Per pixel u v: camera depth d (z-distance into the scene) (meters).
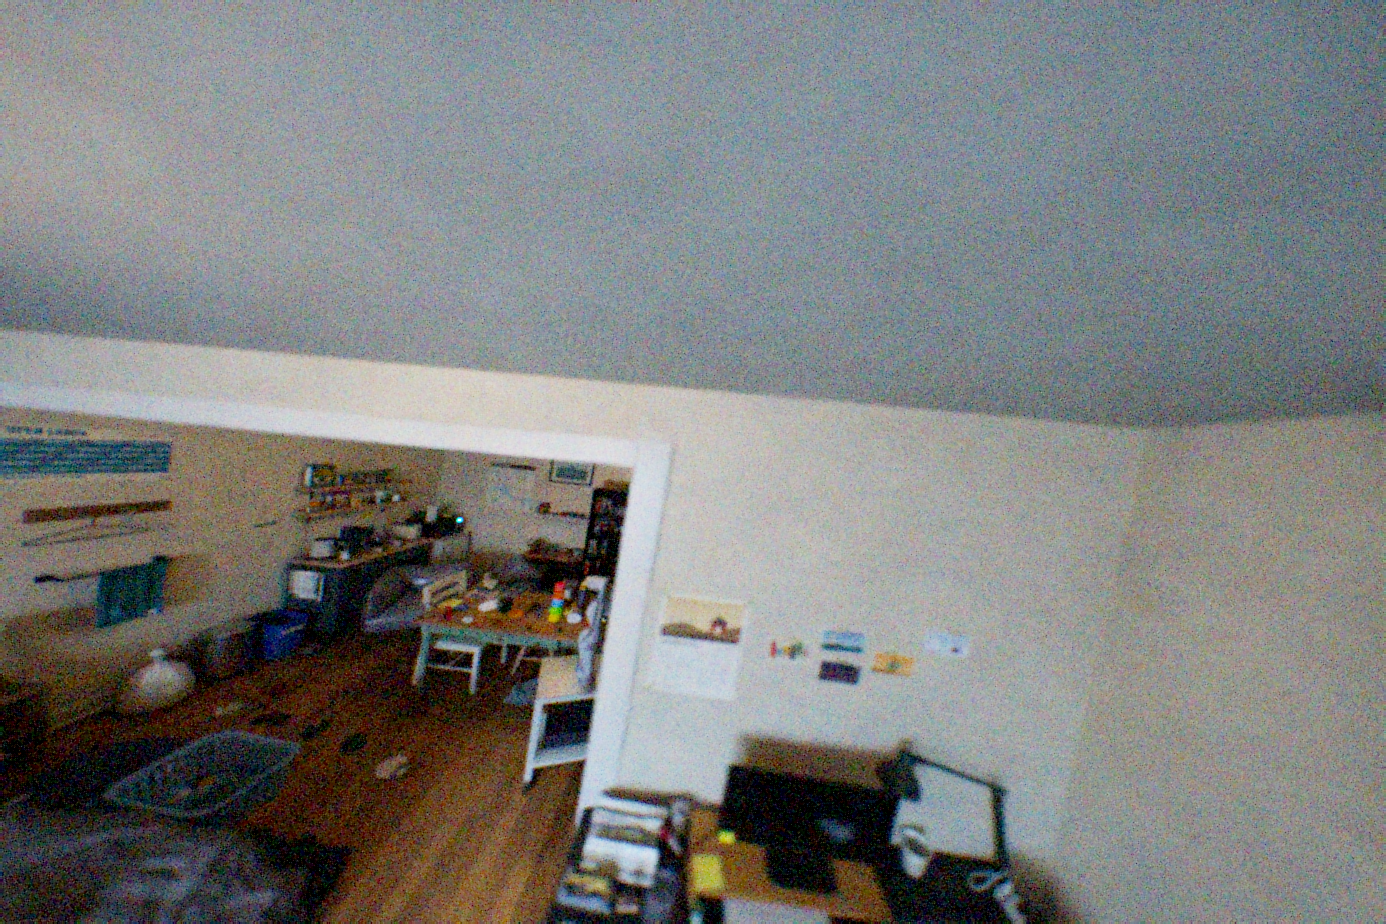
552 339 0.784
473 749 2.069
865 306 0.494
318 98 0.257
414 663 2.791
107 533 2.029
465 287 0.557
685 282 0.475
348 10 0.201
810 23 0.187
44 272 0.668
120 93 0.269
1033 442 1.148
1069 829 1.159
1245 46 0.180
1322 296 0.376
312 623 2.942
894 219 0.323
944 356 0.659
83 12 0.215
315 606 2.935
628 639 1.222
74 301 0.843
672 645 1.225
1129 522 1.139
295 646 2.768
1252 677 0.848
